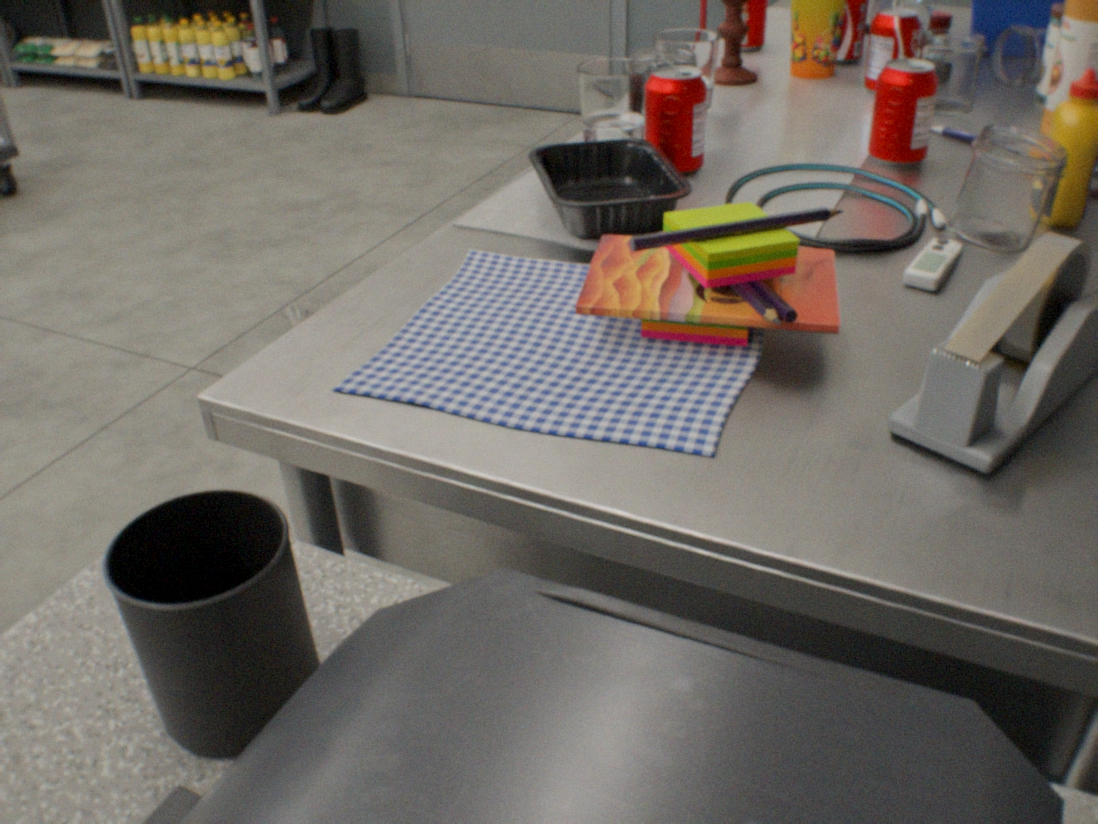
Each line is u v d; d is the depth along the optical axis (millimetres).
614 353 766
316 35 4489
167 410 2406
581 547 634
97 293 2983
